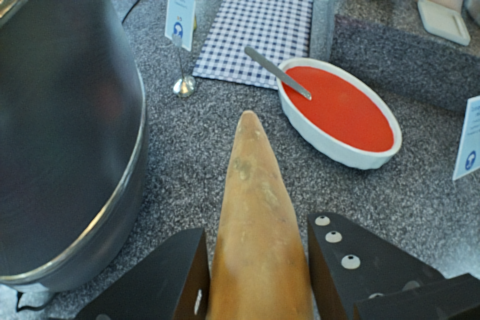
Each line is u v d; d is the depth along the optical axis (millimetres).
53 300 412
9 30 189
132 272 106
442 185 496
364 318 59
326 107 524
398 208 479
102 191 312
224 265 126
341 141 486
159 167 536
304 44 692
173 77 653
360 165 489
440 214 468
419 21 533
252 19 744
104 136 300
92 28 271
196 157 545
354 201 490
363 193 497
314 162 532
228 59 664
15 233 244
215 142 560
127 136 341
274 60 659
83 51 259
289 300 116
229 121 584
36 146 231
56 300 413
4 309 397
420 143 546
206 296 128
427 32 514
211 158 543
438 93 575
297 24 732
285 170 526
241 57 667
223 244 132
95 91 281
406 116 582
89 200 298
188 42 545
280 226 131
